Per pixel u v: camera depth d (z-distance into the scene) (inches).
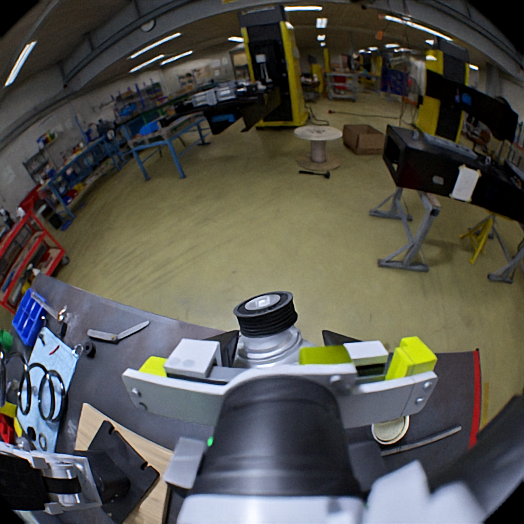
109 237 84.66
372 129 90.90
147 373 3.95
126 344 13.10
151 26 75.48
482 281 41.61
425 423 6.95
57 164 144.21
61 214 127.92
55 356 12.75
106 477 5.33
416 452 6.06
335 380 2.82
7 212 49.97
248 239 67.21
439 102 75.98
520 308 30.30
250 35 74.05
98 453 6.85
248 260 62.12
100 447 7.64
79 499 2.62
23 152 96.89
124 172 137.17
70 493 2.51
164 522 5.03
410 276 49.46
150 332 13.46
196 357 4.01
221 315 52.93
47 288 18.88
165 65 231.40
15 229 48.22
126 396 10.74
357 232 61.86
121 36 74.74
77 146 162.08
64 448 7.60
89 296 16.55
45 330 14.70
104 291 64.89
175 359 3.93
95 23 50.75
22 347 13.86
